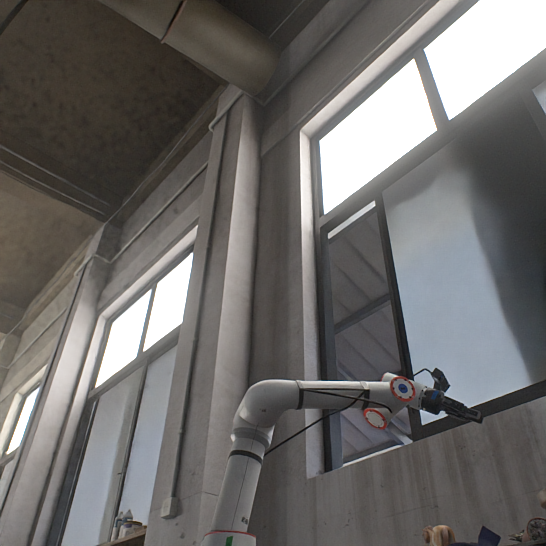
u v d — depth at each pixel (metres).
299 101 4.332
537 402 1.701
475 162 2.632
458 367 2.160
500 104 2.673
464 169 2.671
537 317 1.989
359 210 3.330
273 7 5.489
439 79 3.241
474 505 1.707
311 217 3.557
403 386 1.491
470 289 2.295
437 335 2.320
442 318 2.342
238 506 1.288
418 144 3.030
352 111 3.919
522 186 2.331
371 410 1.553
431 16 3.433
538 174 2.293
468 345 2.171
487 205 2.440
